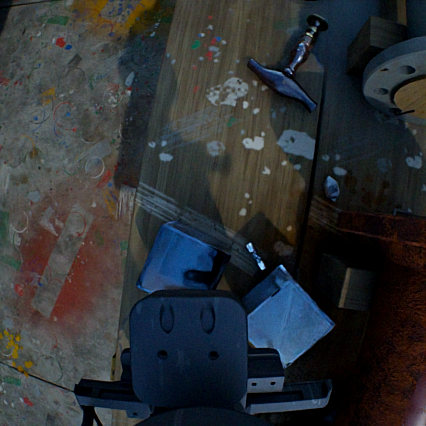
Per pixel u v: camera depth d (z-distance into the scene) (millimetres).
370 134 357
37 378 1233
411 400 192
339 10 353
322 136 363
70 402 1218
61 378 1218
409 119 329
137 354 108
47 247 1202
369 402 220
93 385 175
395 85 257
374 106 322
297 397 169
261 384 165
